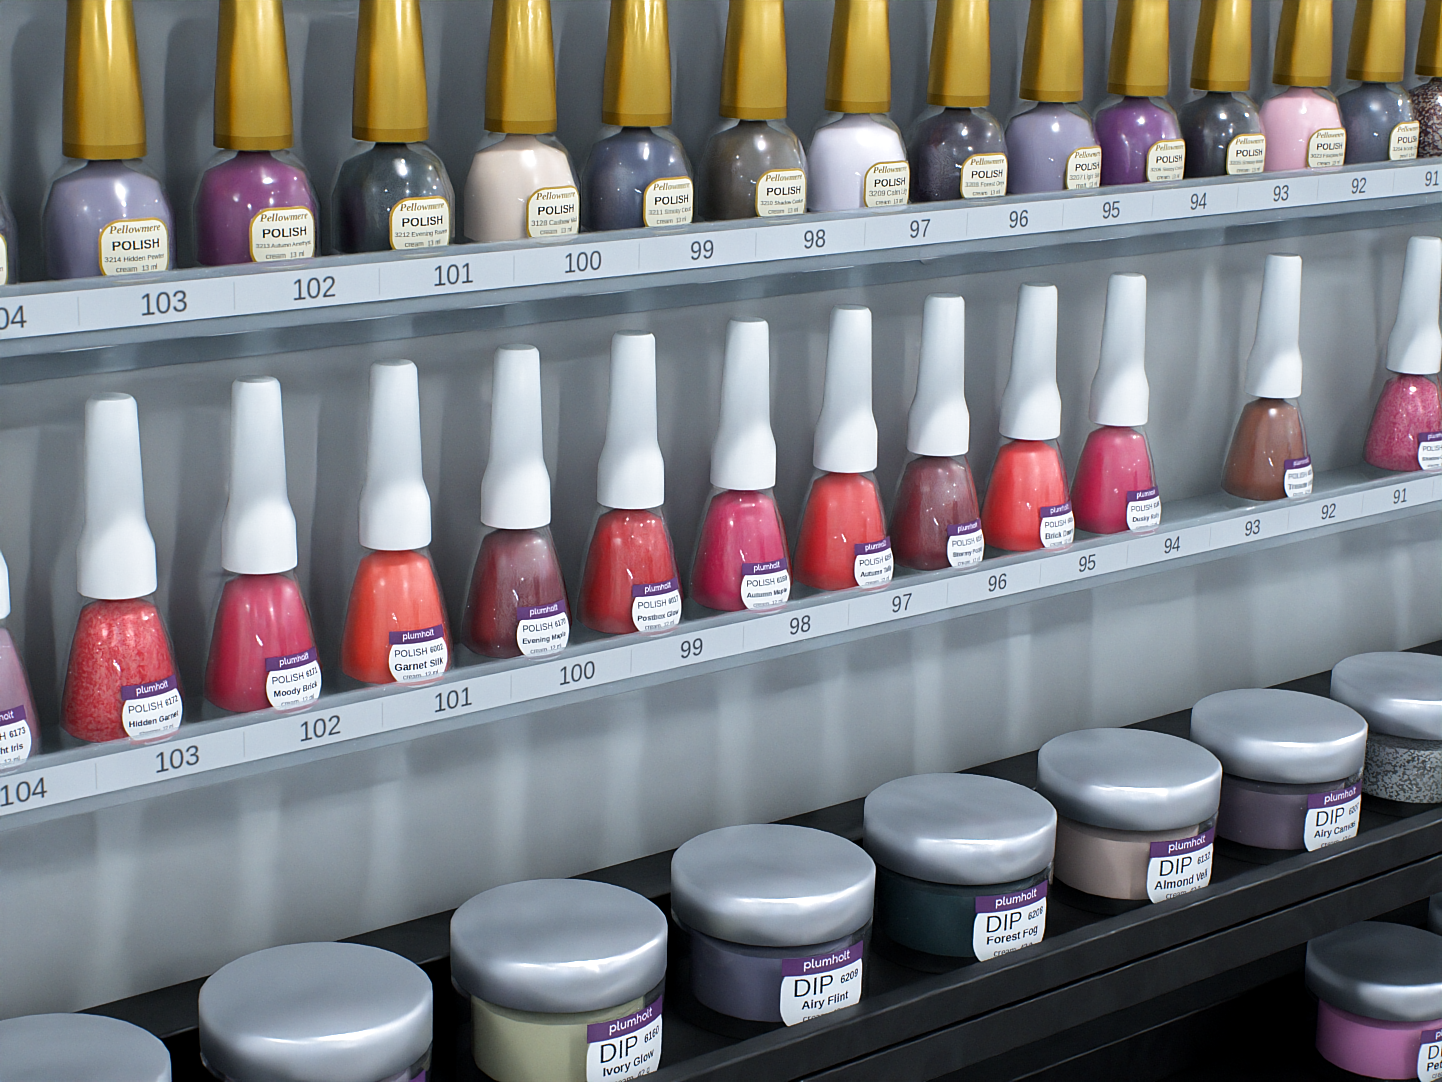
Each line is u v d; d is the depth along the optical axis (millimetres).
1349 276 889
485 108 633
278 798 664
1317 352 887
